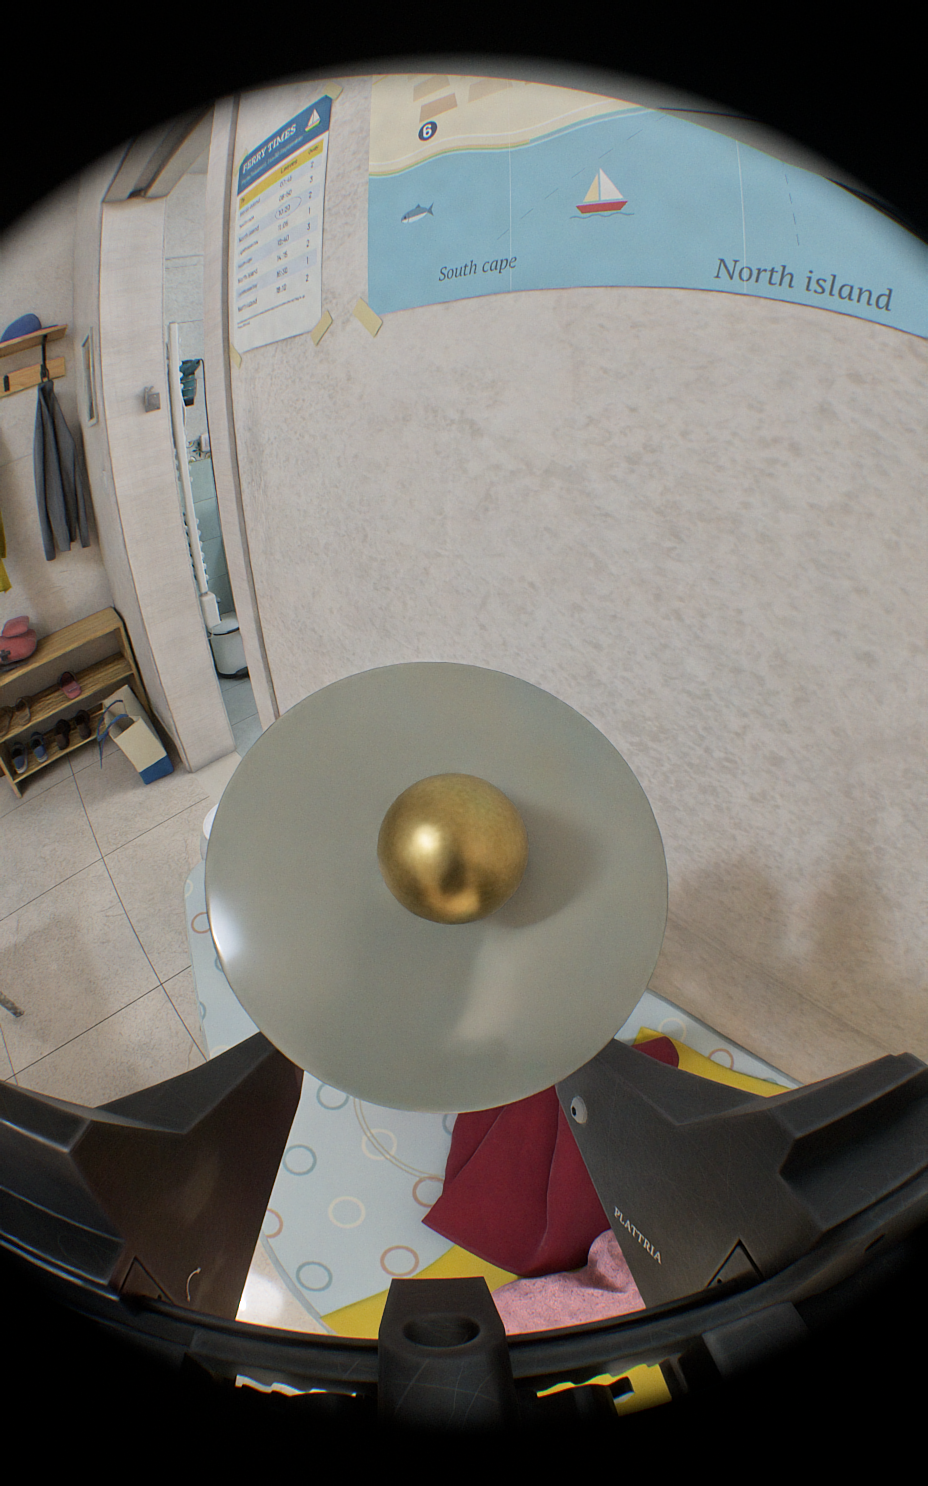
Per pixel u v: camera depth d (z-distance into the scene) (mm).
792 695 248
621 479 265
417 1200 249
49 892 1358
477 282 248
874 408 146
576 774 83
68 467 1431
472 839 57
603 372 235
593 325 222
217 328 456
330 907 69
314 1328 519
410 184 221
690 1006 413
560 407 266
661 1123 59
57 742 1798
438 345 298
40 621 1726
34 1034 955
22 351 1065
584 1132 82
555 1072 62
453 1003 65
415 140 190
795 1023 326
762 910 317
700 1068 317
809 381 162
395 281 285
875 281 105
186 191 1064
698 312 179
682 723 311
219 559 2296
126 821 1651
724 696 281
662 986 431
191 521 1531
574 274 207
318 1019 61
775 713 260
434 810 59
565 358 245
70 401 1365
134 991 1143
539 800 80
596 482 277
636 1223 59
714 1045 331
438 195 217
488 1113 291
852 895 257
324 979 64
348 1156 272
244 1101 69
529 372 266
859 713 220
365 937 67
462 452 334
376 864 72
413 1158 274
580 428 265
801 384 166
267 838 72
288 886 69
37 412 1218
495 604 382
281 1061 86
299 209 291
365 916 69
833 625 214
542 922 72
